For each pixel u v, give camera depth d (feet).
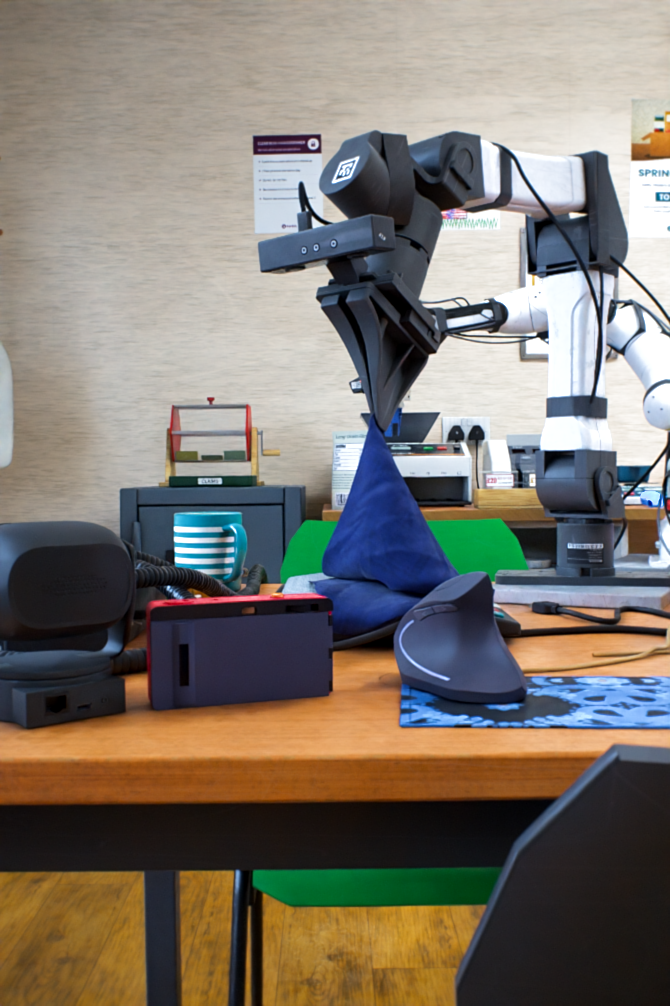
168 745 1.733
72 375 10.119
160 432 10.146
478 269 10.108
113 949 6.042
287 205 10.070
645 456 10.188
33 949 6.046
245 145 10.047
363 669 2.392
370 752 1.679
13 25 9.988
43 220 10.061
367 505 2.782
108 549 1.940
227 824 1.795
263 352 10.124
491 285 10.114
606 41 10.033
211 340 10.116
